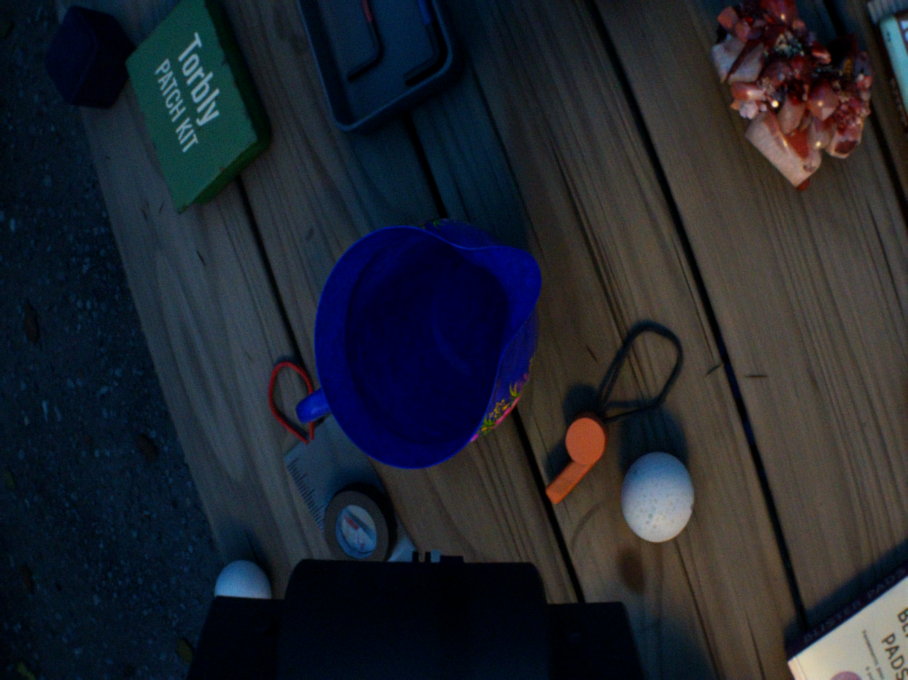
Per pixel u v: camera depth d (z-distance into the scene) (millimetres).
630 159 408
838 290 378
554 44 413
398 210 458
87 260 1554
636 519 393
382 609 133
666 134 399
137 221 528
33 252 1622
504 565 148
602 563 443
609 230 417
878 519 384
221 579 498
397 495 483
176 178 477
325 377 357
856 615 377
